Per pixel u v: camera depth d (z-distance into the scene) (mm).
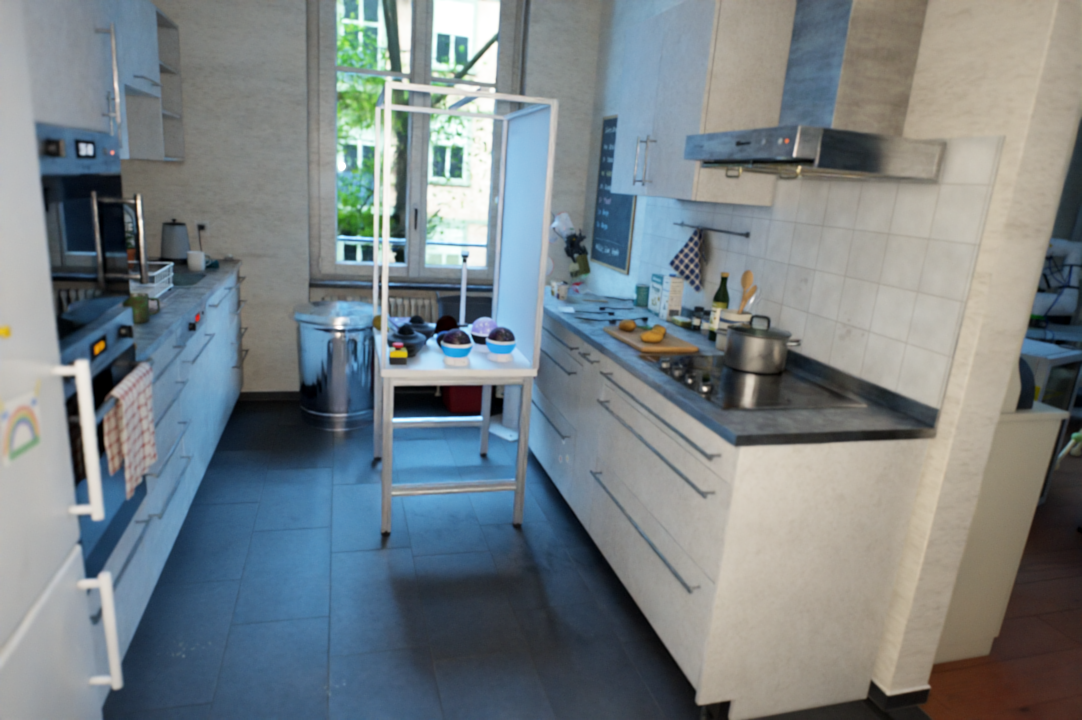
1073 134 1829
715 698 1915
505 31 4239
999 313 1744
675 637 2035
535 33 4193
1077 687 2198
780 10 2372
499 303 3470
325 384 3834
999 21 1677
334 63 4033
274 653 2099
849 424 1830
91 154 1577
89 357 1572
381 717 1883
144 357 2025
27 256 1195
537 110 2757
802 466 1771
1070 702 2127
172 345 2449
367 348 3876
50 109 1407
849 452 1801
